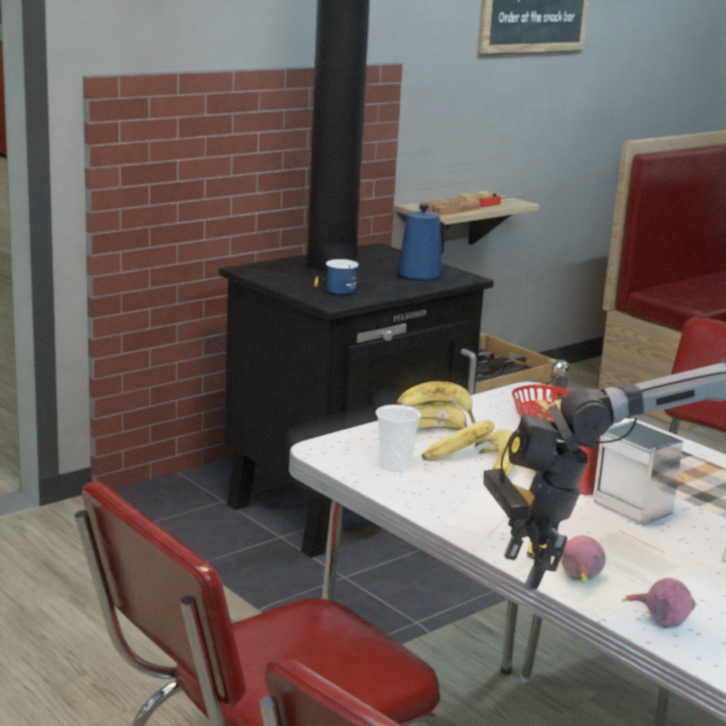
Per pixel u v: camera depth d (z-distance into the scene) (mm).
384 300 3579
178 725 2953
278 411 3739
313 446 2618
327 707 1609
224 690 1999
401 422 2471
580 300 5449
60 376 3892
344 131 3705
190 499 4061
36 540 3763
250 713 2196
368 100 4331
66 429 3960
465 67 4621
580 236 5325
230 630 1954
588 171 5238
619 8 5074
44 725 2927
